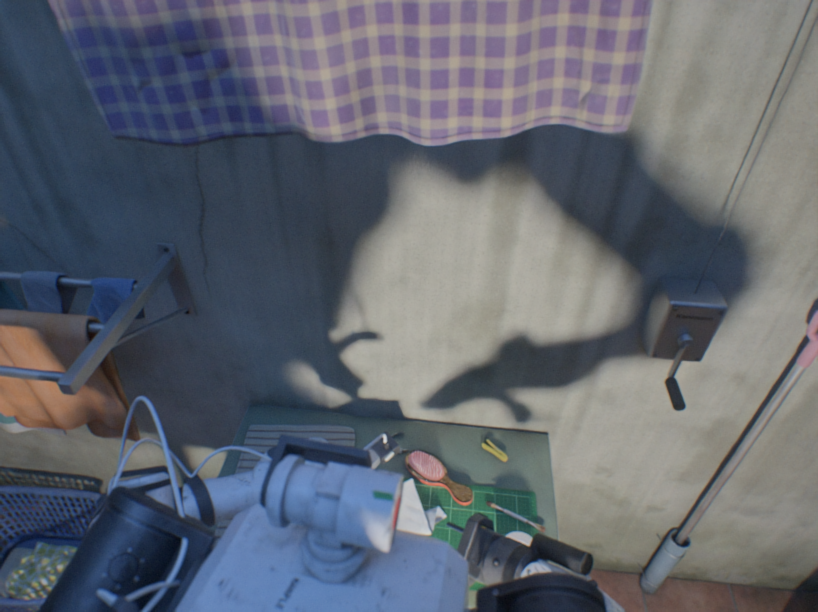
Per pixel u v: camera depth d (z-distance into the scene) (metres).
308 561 0.482
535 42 0.522
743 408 1.261
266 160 0.994
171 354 1.376
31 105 0.976
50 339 1.000
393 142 0.943
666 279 1.044
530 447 1.354
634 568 1.806
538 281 1.097
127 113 0.617
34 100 0.969
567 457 1.457
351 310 1.207
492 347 1.229
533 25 0.510
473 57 0.530
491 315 1.169
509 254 1.063
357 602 0.478
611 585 1.790
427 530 1.142
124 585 0.505
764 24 0.762
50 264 1.224
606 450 1.419
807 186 0.905
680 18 0.770
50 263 1.222
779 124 0.846
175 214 1.095
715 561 1.719
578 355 1.214
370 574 0.505
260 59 0.562
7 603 1.463
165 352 1.374
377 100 0.588
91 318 0.993
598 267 1.058
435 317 1.191
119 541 0.513
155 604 0.511
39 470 1.857
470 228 1.036
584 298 1.111
